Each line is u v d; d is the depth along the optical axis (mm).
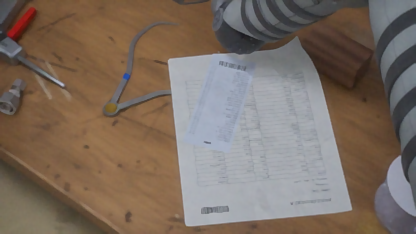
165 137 1036
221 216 964
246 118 1052
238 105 1064
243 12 939
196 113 1056
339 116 1054
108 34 1145
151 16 1166
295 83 1086
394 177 920
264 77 1094
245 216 964
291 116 1054
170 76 1093
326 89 1082
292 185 991
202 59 1113
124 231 955
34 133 1042
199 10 1172
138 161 1014
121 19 1162
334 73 1075
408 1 601
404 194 907
